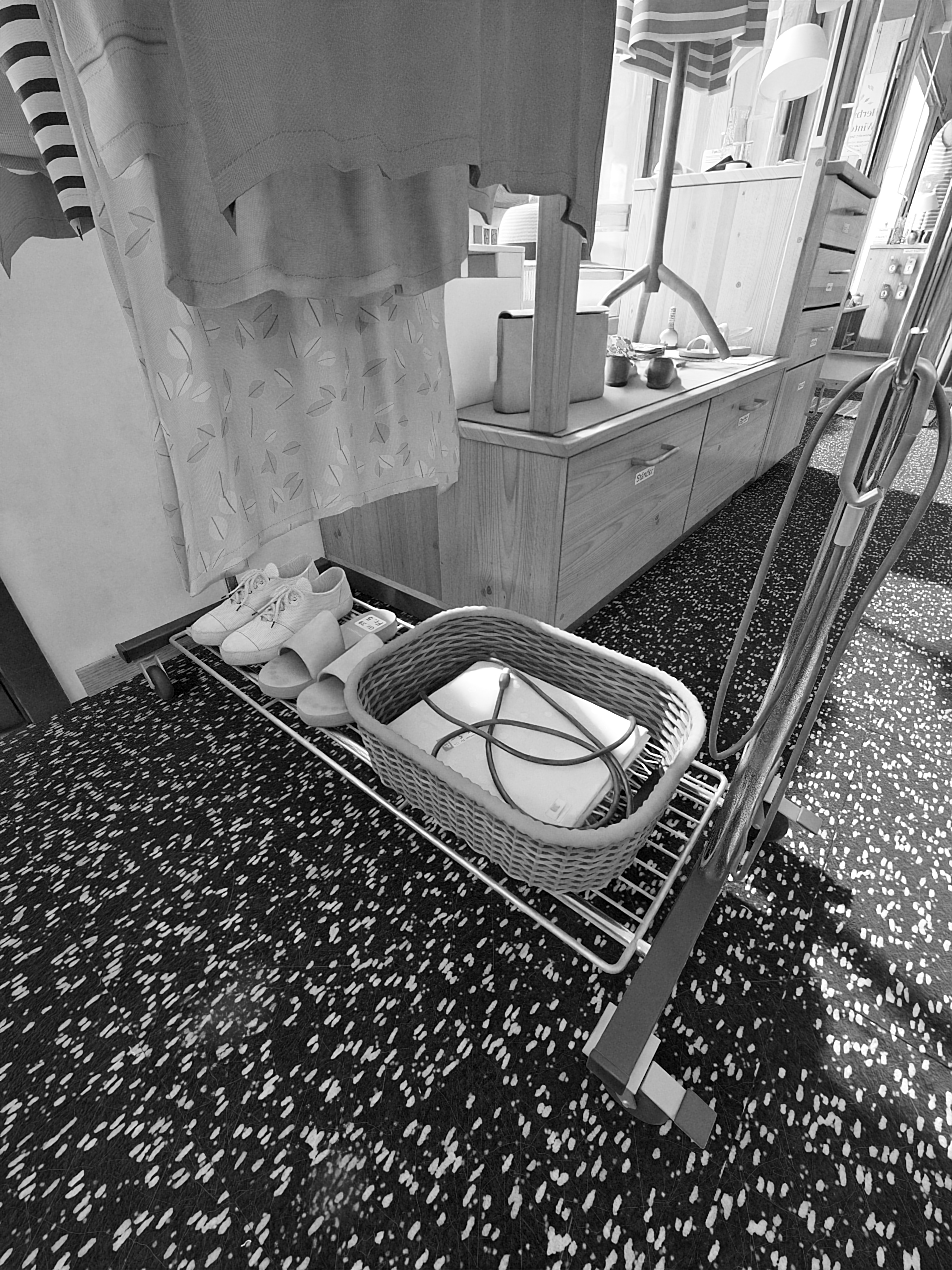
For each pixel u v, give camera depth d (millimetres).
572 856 496
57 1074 517
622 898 667
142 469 941
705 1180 451
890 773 826
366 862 713
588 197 526
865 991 573
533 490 838
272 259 430
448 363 740
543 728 665
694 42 1241
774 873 691
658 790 511
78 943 624
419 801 628
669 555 1477
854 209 1494
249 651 862
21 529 836
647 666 671
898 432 300
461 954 614
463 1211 438
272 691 796
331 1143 476
